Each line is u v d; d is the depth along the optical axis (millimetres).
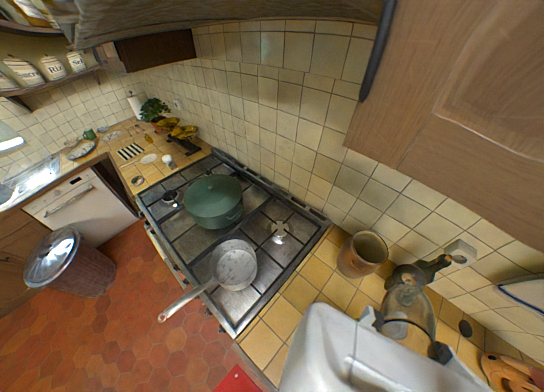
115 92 1409
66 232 1060
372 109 137
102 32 216
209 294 554
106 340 1069
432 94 101
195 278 589
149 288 1360
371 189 535
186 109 1152
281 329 498
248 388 944
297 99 536
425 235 478
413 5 76
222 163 1051
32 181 995
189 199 689
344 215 687
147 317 1211
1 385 850
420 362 87
